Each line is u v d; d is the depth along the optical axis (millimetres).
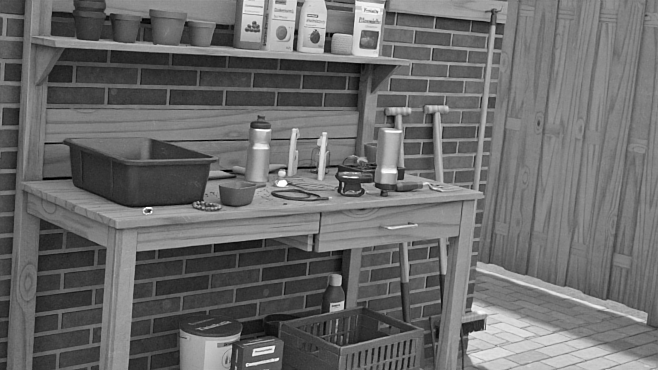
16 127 2958
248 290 3649
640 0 5330
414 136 4110
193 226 2727
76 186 2904
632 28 5368
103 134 3105
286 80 3610
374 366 3377
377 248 4070
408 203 3256
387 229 3193
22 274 2971
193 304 3494
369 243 3195
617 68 5439
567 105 5671
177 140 3292
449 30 4154
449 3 4089
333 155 3769
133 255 2607
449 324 3532
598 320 5323
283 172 3228
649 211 5324
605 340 4982
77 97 3068
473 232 4332
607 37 5499
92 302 3226
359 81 3851
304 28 3456
